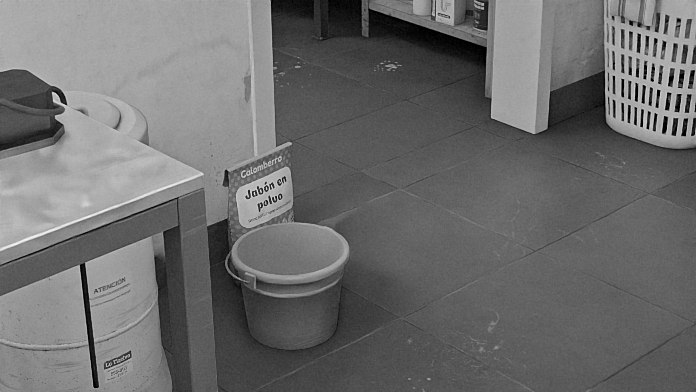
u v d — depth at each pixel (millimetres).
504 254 3112
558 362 2696
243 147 3016
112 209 1222
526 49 3671
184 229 1292
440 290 2964
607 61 3697
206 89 2886
